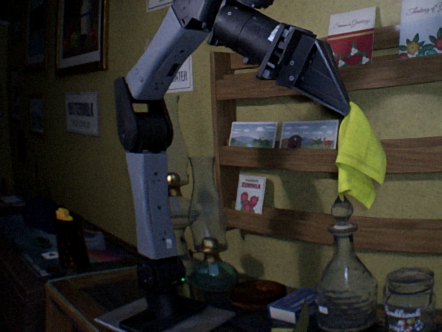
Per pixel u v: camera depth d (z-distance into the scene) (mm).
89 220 1510
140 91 681
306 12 966
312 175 895
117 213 1360
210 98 1114
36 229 1202
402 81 742
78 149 1592
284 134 911
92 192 1493
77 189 1590
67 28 1746
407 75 738
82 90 1598
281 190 937
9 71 2458
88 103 1542
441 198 721
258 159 908
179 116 1183
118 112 697
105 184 1424
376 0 867
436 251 645
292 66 544
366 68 788
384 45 828
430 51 741
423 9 788
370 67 783
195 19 640
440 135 746
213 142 992
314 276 847
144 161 658
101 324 569
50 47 1895
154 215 647
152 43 670
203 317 647
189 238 1105
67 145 1672
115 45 1454
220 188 961
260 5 580
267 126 949
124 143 677
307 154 836
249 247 969
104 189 1428
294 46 543
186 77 1182
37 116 1943
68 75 1692
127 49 1398
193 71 1168
